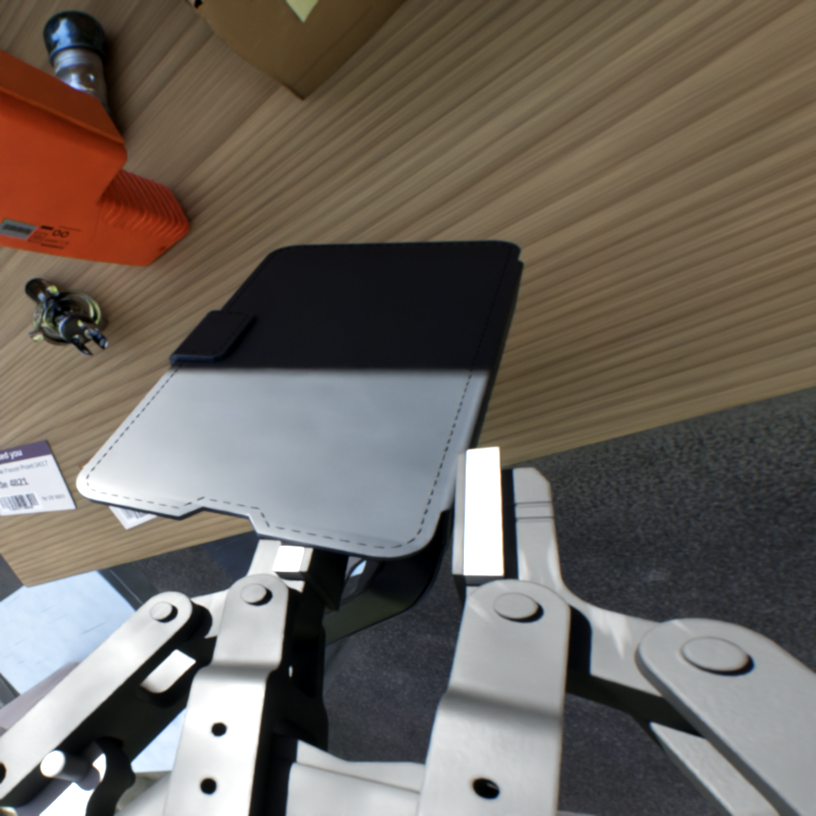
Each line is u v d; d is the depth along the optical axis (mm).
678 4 152
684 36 155
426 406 112
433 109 192
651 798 1172
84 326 289
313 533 95
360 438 109
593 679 66
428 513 93
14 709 605
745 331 176
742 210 164
